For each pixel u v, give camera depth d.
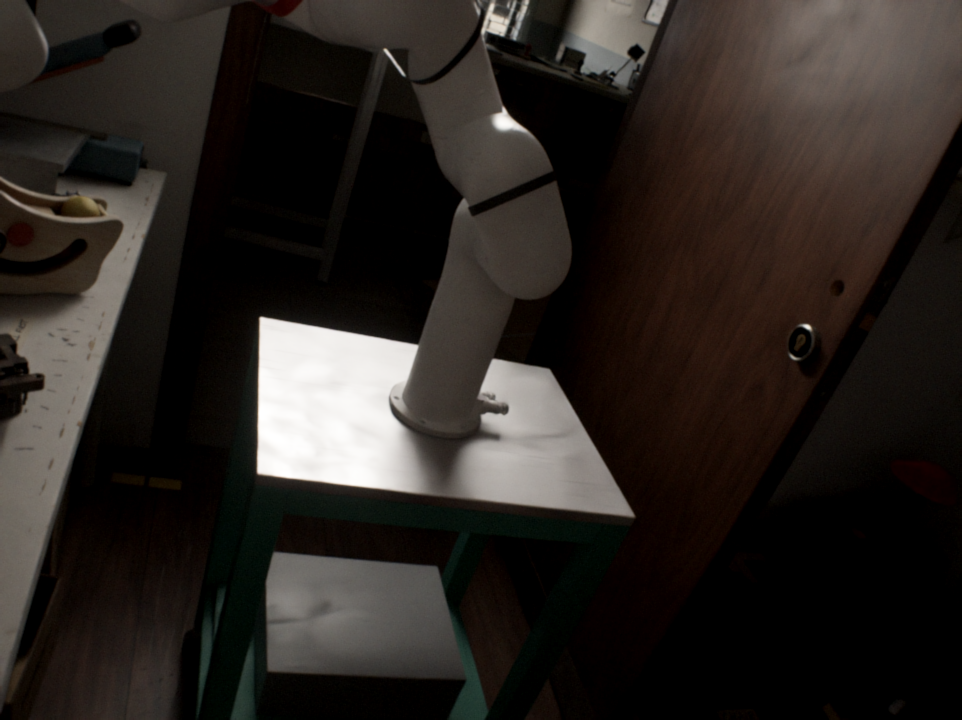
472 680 1.295
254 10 1.445
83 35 1.410
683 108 1.525
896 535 2.345
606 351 1.652
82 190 1.281
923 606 2.335
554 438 1.087
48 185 1.149
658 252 1.528
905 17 1.027
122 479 1.761
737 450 1.220
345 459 0.896
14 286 0.926
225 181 1.596
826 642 2.035
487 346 0.969
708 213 1.395
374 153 3.370
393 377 1.096
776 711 1.751
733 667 1.844
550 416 1.139
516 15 6.120
